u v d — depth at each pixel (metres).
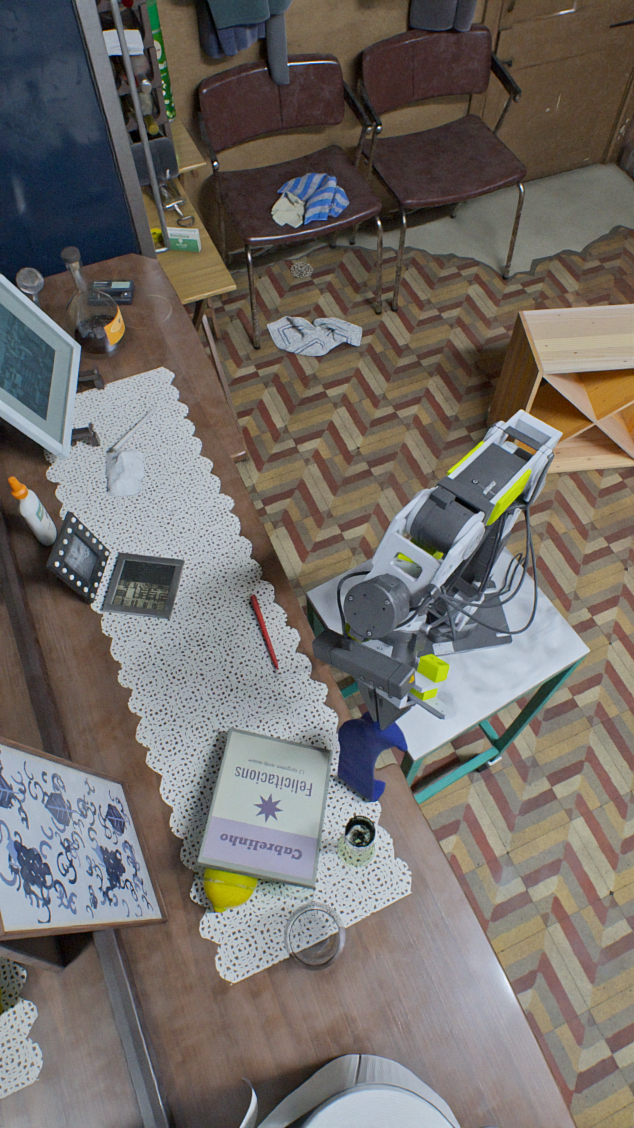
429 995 0.934
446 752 2.020
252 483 2.474
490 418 2.549
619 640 2.186
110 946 0.932
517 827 1.920
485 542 1.024
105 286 1.574
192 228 2.029
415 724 1.178
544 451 0.876
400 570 0.776
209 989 0.938
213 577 1.241
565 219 3.188
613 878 1.855
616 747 2.025
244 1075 0.891
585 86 3.012
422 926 0.975
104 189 1.572
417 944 0.964
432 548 0.833
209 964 0.952
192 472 1.351
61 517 1.302
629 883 1.849
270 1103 0.877
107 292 1.572
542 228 3.156
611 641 2.185
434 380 2.707
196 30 2.240
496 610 1.268
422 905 0.988
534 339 2.093
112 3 1.296
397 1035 0.912
